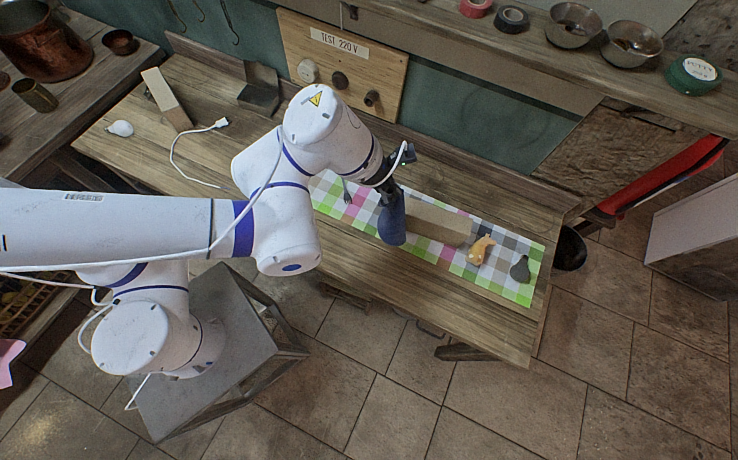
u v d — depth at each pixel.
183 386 0.861
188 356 0.767
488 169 1.070
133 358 0.630
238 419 1.510
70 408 1.492
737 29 0.540
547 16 0.624
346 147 0.467
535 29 0.605
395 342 1.695
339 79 0.992
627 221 2.092
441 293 0.948
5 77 1.195
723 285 1.781
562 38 0.556
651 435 1.576
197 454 1.445
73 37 1.195
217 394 0.857
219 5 1.014
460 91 0.885
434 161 1.152
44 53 1.127
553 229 1.060
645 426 1.591
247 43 1.104
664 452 1.548
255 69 1.144
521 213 1.079
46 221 0.306
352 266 0.968
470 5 0.594
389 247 1.001
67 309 1.675
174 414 0.833
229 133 1.155
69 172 1.223
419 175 1.122
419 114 1.025
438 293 0.948
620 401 1.633
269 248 0.423
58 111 1.155
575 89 0.742
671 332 1.798
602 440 1.555
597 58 0.579
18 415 1.470
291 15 0.897
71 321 1.652
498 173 1.065
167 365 0.709
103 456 1.423
